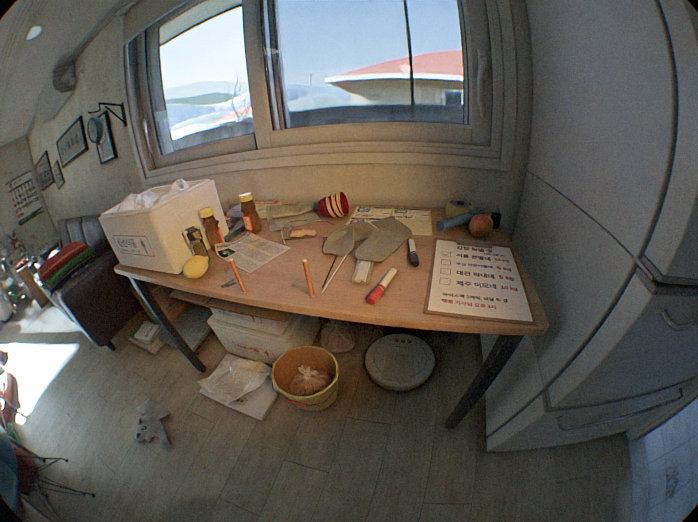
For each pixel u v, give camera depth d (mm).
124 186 1288
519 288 497
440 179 876
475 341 1217
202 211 657
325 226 833
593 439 576
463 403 678
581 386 345
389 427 875
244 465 717
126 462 583
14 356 829
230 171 1045
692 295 169
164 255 598
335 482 675
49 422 550
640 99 167
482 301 477
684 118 91
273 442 823
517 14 429
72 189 1517
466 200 844
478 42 557
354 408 966
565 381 392
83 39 553
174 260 616
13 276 1475
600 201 349
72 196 1580
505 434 586
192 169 1082
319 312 503
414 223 811
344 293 538
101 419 739
